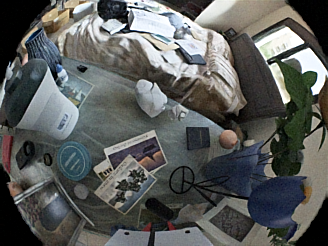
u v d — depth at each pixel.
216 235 0.213
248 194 0.747
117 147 0.252
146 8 0.835
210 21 1.554
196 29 1.186
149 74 0.789
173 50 0.824
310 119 0.055
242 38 1.219
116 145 0.252
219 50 1.133
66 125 0.161
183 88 0.882
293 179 0.061
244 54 1.143
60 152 0.151
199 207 0.279
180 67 0.806
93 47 0.559
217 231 0.229
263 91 0.820
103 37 0.523
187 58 0.814
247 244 0.123
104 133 0.250
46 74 0.058
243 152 0.926
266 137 0.814
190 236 0.070
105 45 0.574
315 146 0.248
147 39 0.689
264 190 0.092
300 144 0.065
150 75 0.793
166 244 0.059
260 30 0.929
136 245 0.054
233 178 0.386
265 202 0.077
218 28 1.661
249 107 0.947
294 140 0.063
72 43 0.473
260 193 0.095
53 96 0.091
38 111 0.065
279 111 0.611
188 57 0.812
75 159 0.168
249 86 1.000
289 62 0.111
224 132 0.394
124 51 0.644
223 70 0.860
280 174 0.197
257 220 0.075
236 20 1.247
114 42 0.567
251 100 0.942
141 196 0.251
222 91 0.815
